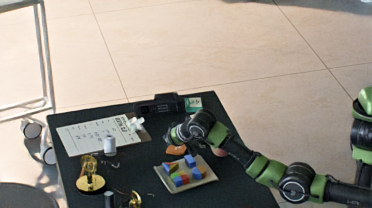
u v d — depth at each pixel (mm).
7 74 5970
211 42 6254
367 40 6212
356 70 5868
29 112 5009
